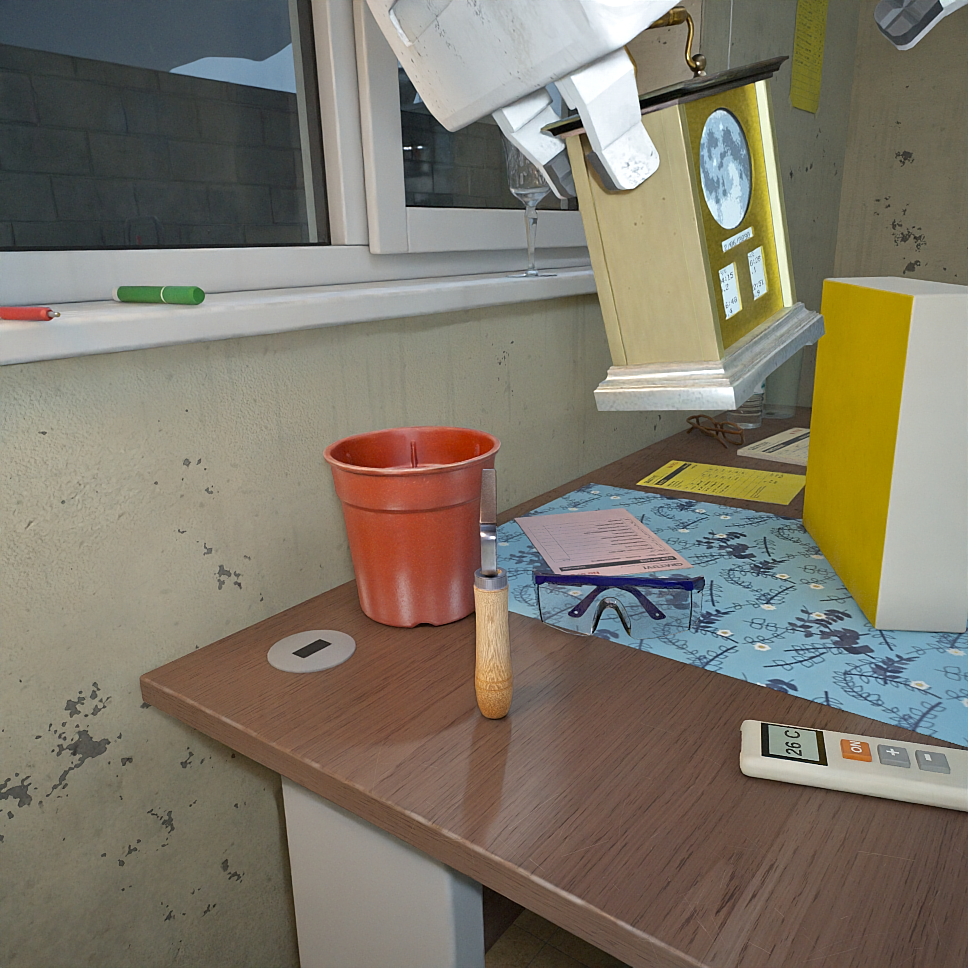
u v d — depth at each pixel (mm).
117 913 782
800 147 1960
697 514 1052
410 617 755
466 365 1076
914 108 2129
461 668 688
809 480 969
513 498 1210
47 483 669
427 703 638
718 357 332
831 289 889
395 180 1138
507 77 296
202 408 771
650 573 871
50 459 668
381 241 1133
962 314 653
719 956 411
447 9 301
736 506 1082
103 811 753
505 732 598
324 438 897
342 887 655
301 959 721
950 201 2129
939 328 658
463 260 1312
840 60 2092
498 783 542
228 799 866
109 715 743
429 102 387
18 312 627
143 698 696
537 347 1202
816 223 2143
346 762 568
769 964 406
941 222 2151
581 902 446
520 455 1208
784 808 513
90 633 717
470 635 746
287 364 843
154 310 716
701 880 458
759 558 904
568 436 1310
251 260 997
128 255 876
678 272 329
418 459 850
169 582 771
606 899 446
